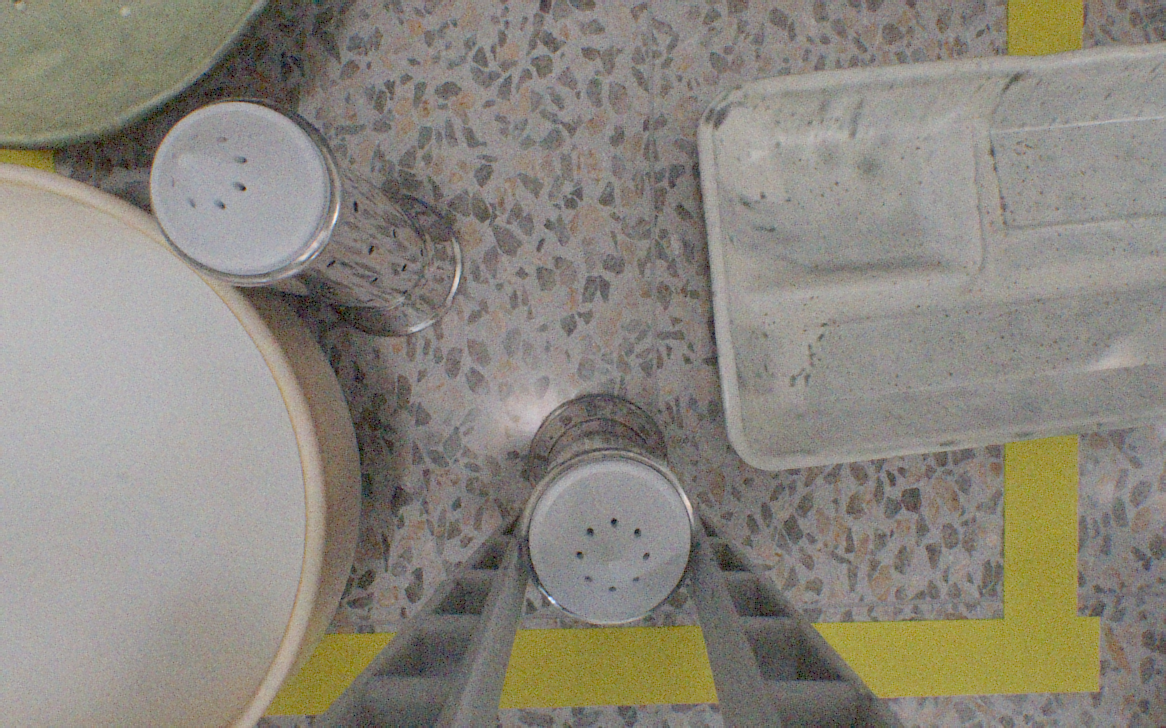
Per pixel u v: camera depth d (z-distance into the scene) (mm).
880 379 192
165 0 169
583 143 194
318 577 139
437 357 193
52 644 181
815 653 81
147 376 181
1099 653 207
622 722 199
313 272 116
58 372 180
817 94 174
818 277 187
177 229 104
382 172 191
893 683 203
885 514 202
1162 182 196
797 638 86
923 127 189
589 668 198
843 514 201
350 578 193
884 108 182
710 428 198
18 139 148
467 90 192
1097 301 195
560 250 194
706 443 198
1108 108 191
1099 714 208
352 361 192
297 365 144
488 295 194
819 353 191
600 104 194
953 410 186
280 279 109
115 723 173
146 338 181
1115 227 195
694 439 198
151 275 176
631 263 196
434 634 87
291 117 108
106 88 160
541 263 194
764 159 189
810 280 186
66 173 186
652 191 196
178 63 157
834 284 184
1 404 179
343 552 155
